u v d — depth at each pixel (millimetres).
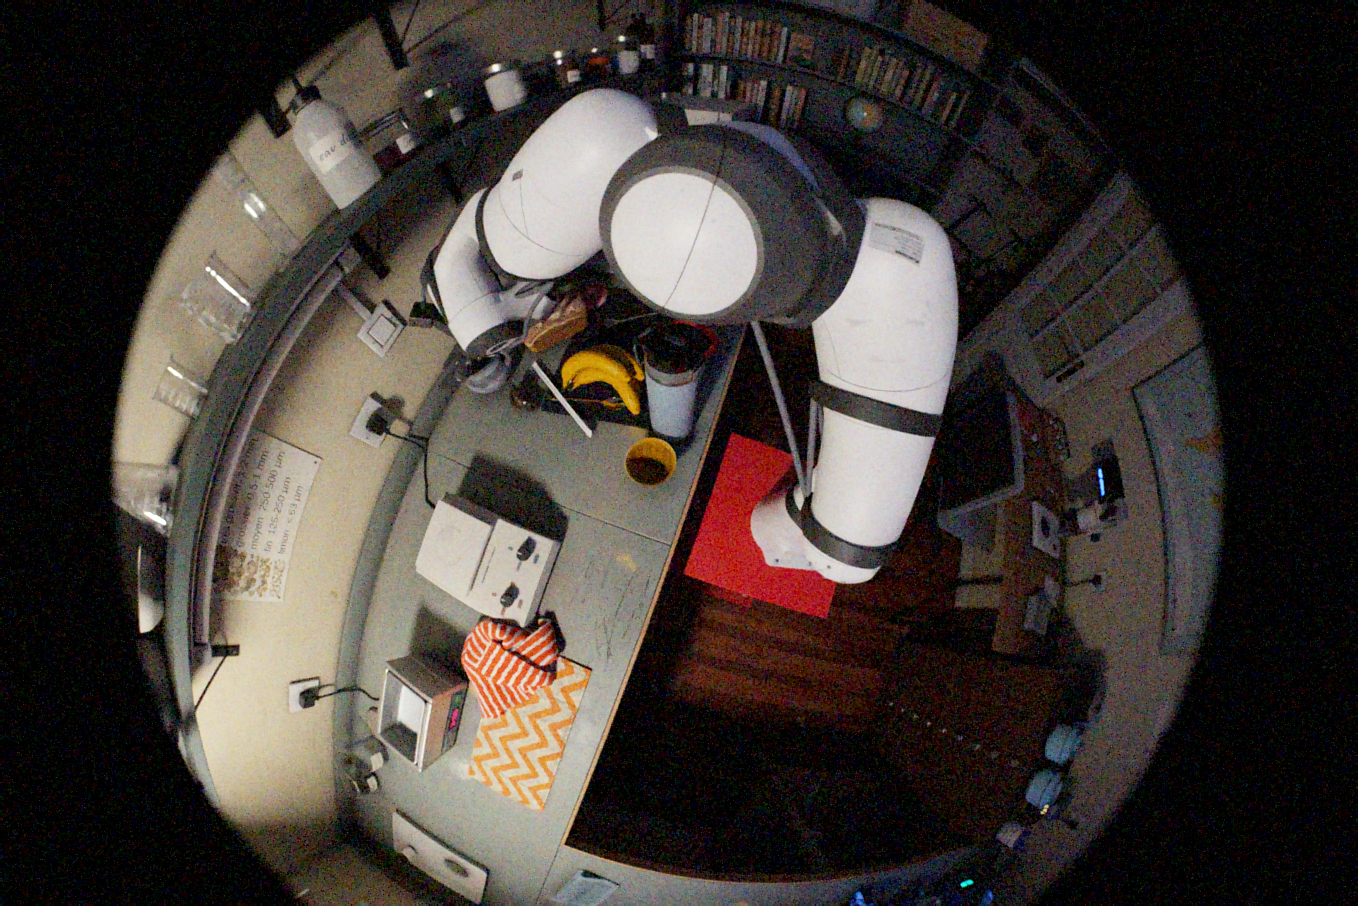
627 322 683
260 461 221
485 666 430
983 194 1149
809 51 401
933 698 824
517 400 592
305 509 327
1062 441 768
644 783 1080
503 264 203
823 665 1263
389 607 500
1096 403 542
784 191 78
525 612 474
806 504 324
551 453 596
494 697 442
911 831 674
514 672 434
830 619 1326
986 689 601
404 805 344
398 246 337
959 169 527
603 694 473
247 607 192
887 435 193
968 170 1050
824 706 1201
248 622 189
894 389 161
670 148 73
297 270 121
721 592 1360
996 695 546
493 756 419
